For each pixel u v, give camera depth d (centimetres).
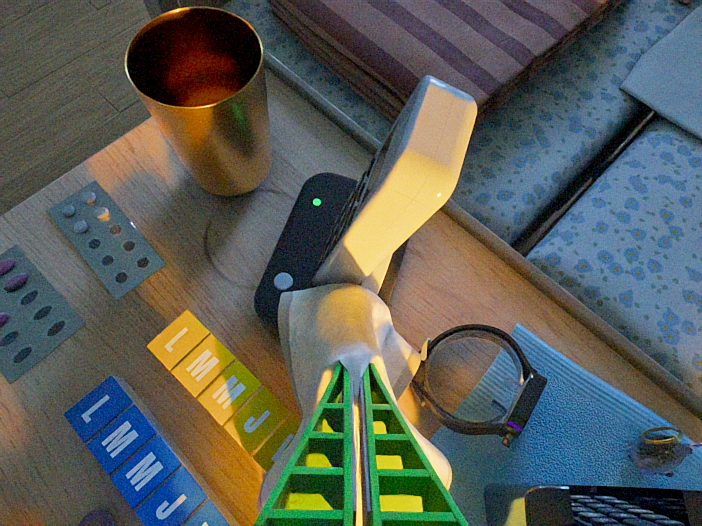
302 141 39.9
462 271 35.6
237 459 30.1
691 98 71.1
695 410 31.6
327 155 39.4
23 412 30.8
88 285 34.3
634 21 77.9
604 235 62.2
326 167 39.0
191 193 37.6
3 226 36.0
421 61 62.8
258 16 76.0
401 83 62.4
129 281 34.5
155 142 39.4
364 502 11.8
